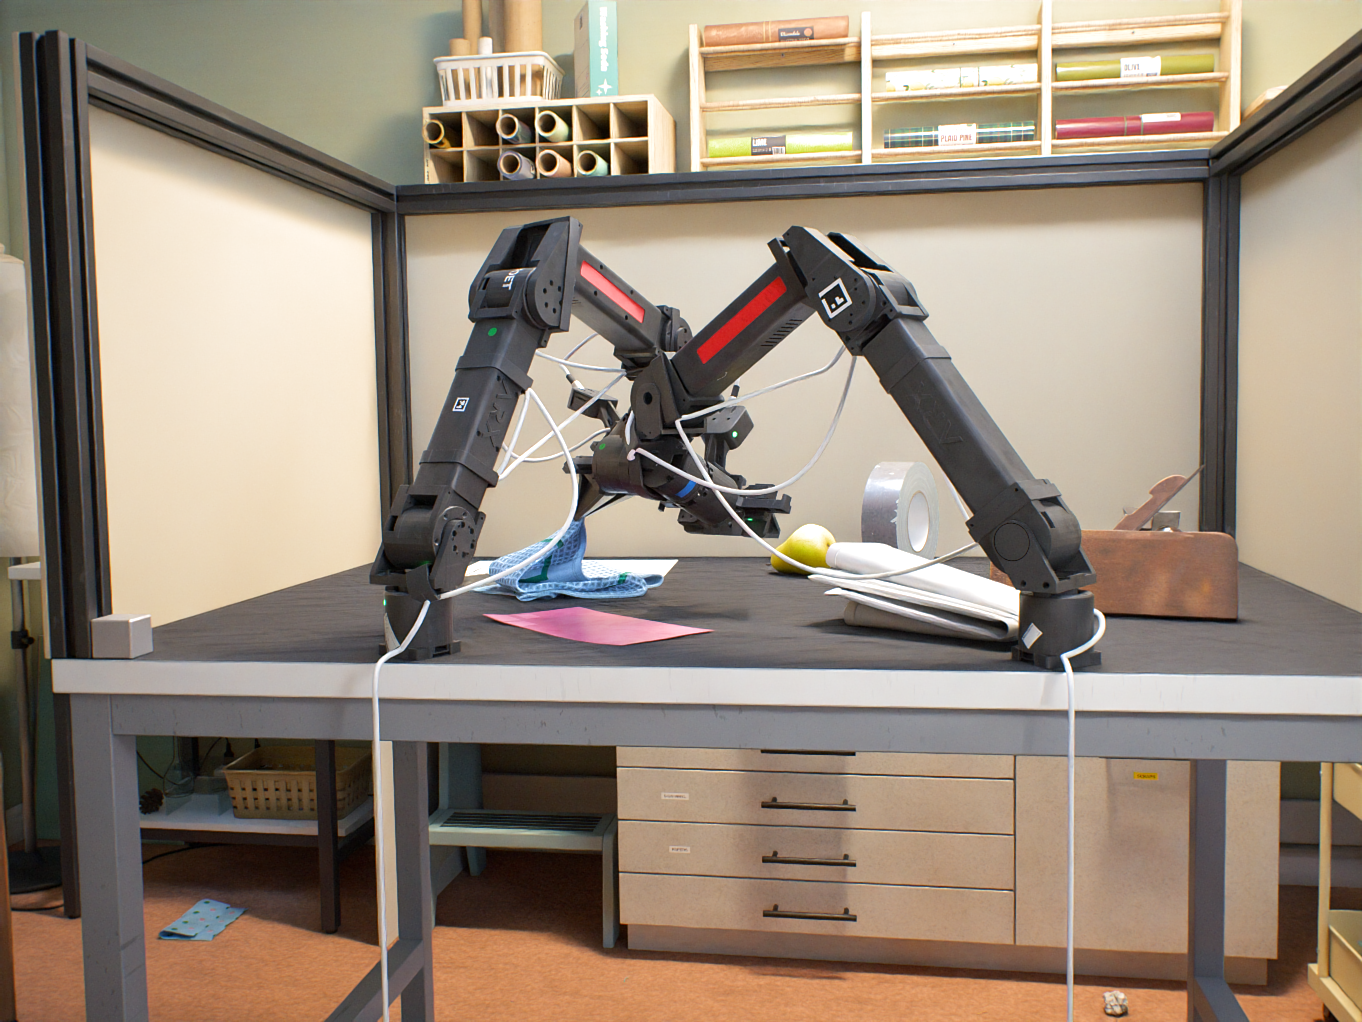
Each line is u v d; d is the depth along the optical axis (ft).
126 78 4.175
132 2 10.312
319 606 4.977
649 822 8.020
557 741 3.770
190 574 4.769
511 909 9.008
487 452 4.055
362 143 10.065
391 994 6.242
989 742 3.580
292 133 10.159
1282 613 4.422
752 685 3.636
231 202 5.086
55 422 3.913
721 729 3.693
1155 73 8.752
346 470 6.166
